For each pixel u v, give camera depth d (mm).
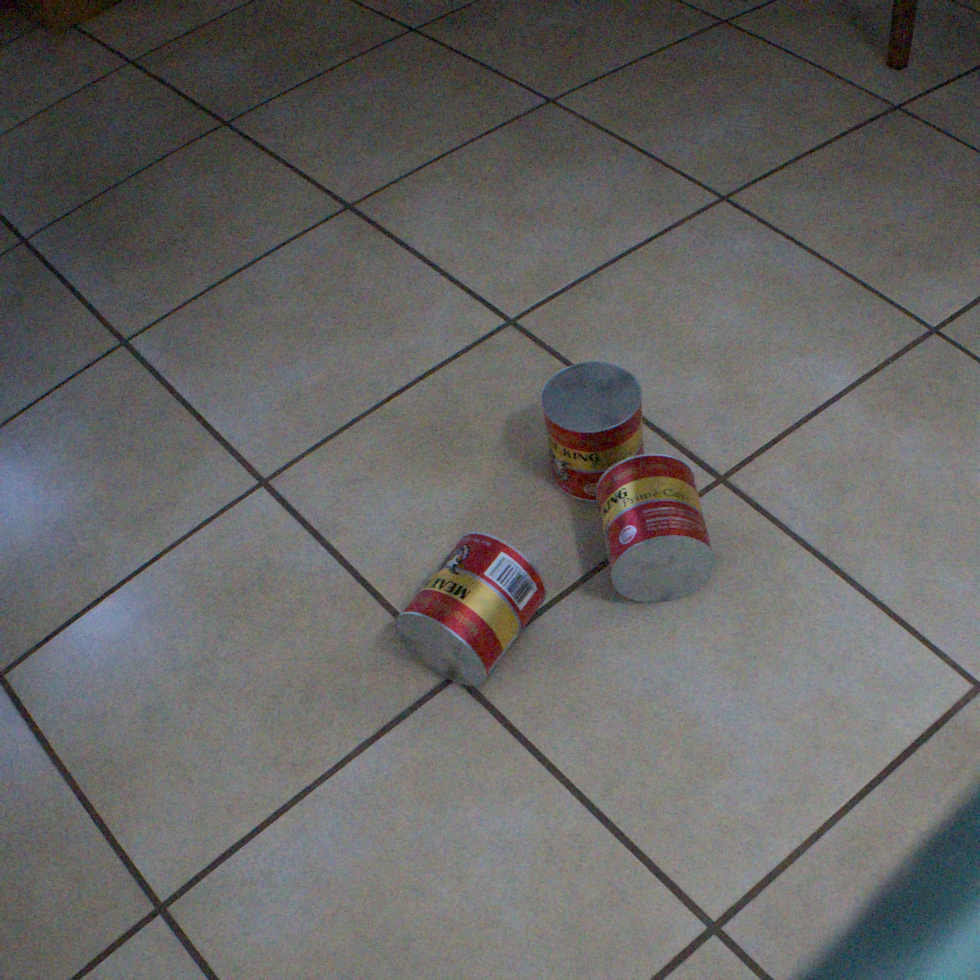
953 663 1080
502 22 1597
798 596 1112
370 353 1268
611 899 984
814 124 1455
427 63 1547
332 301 1311
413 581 1127
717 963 959
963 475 1177
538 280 1315
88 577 1142
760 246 1337
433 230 1363
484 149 1439
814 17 1591
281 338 1286
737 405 1220
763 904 980
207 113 1520
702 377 1239
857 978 82
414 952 966
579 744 1047
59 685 1086
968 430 1204
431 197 1394
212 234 1382
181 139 1490
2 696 1082
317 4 1655
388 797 1027
